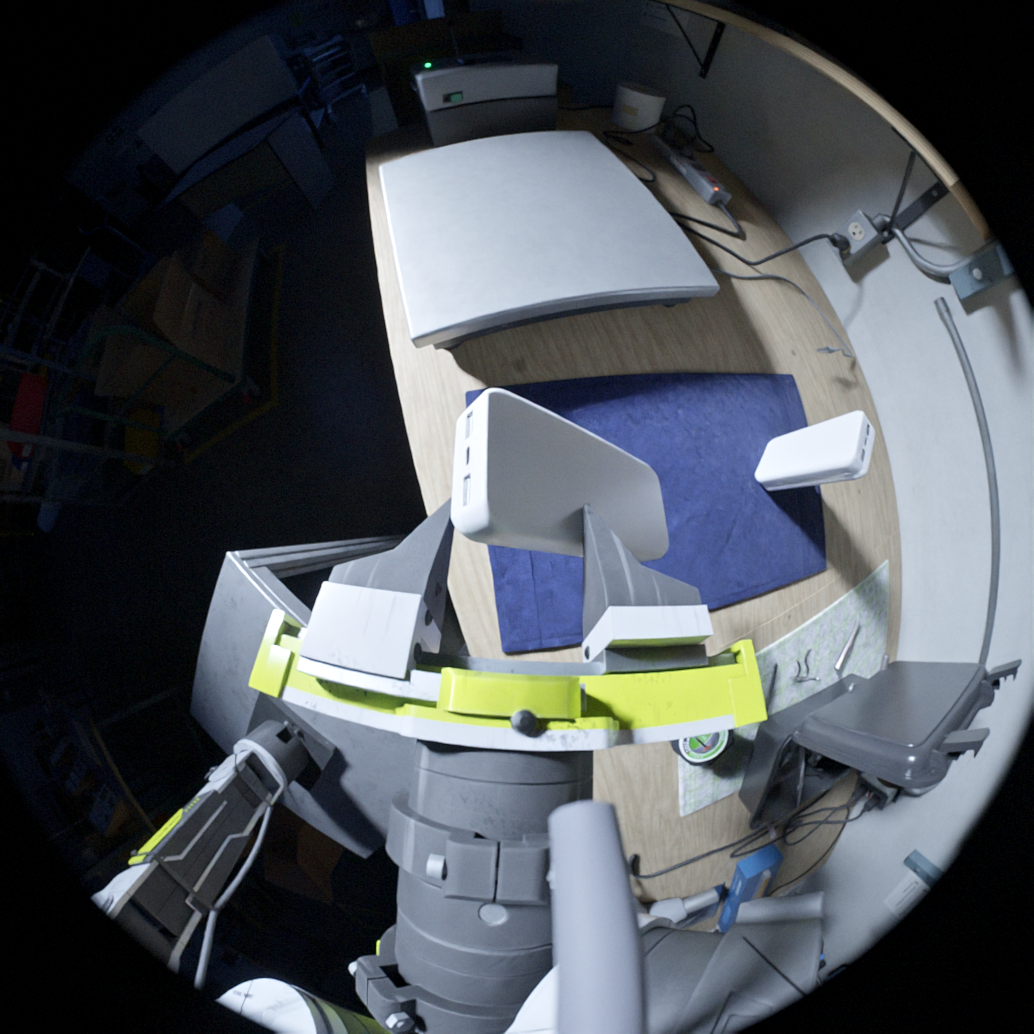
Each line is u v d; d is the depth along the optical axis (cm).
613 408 32.3
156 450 120.3
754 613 31.5
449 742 6.2
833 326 31.2
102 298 128.8
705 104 22.7
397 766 33.6
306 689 8.4
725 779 30.5
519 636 32.3
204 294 90.1
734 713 7.7
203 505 131.2
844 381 31.1
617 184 26.1
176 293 69.3
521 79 20.3
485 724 6.5
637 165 33.1
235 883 8.3
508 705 6.7
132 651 135.2
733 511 31.5
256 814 18.3
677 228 25.7
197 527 131.2
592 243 26.1
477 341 33.4
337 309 129.4
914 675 14.9
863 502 30.7
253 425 130.2
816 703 27.2
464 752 6.3
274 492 128.7
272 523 128.5
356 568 10.6
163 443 121.7
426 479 33.4
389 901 122.5
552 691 6.9
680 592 10.1
